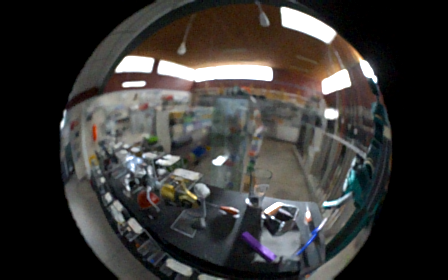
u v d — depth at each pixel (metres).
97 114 1.636
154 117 1.859
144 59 3.776
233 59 6.142
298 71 5.677
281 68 6.245
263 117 6.390
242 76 7.595
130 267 0.298
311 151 2.524
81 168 1.071
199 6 0.373
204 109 3.359
